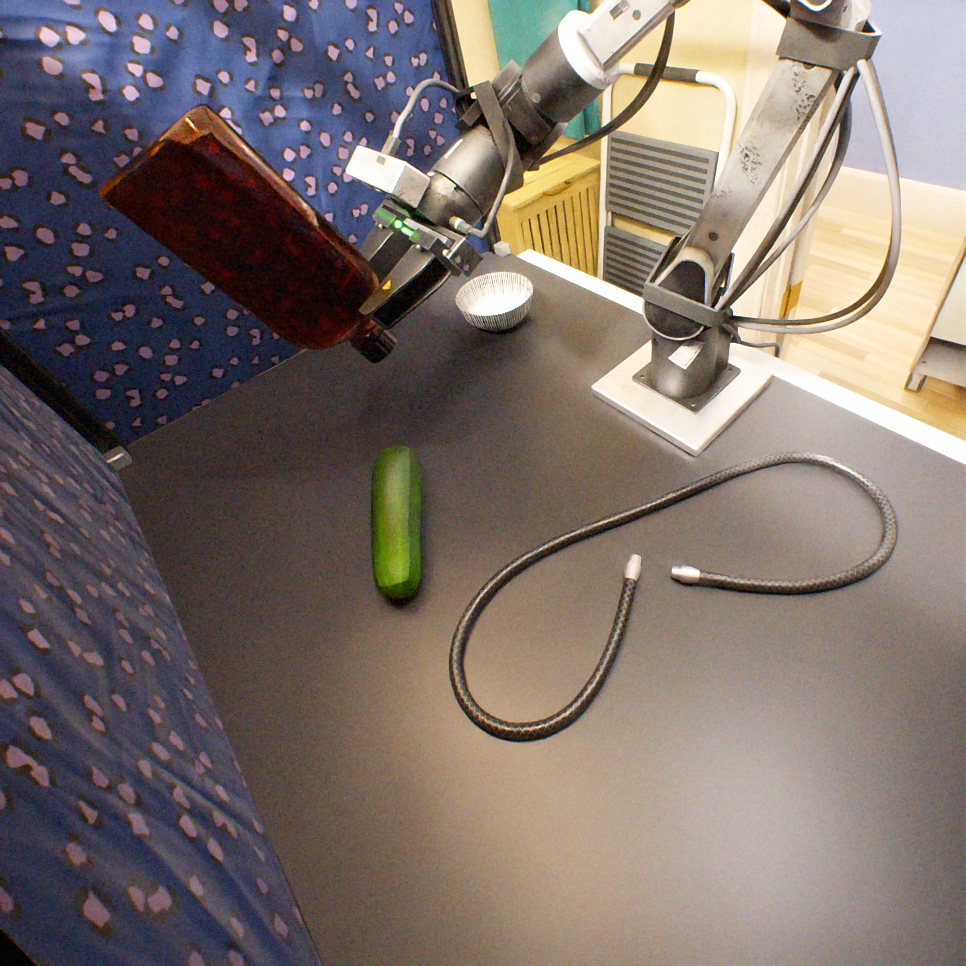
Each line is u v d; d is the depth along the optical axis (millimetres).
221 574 498
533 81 422
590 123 1437
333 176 671
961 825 322
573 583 458
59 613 312
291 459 596
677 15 1166
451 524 514
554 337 709
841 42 327
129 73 502
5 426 424
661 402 585
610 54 390
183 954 220
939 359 1517
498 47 1473
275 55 574
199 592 487
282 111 602
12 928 157
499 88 438
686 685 392
